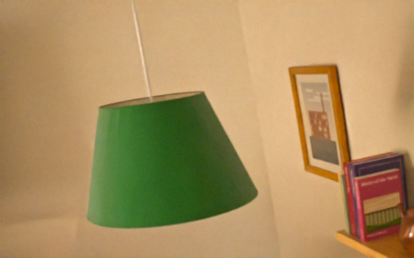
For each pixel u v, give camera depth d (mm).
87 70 2515
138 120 1013
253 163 2760
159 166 999
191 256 2731
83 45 2499
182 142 1014
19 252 2517
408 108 1561
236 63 2687
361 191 1535
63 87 2496
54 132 2507
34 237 2529
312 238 2420
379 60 1647
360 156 1885
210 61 2654
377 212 1556
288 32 2204
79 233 2581
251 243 2803
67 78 2496
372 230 1558
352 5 1713
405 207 1605
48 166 2515
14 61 2427
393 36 1548
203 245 2740
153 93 2602
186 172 1004
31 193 2507
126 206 1004
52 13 2447
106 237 2616
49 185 2524
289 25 2180
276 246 2839
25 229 2515
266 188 2791
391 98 1633
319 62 2017
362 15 1674
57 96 2493
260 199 2790
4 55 2413
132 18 2541
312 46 2040
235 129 2719
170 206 989
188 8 2601
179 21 2597
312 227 2396
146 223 989
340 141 1933
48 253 2553
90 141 2552
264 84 2569
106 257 2625
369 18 1642
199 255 2741
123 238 2637
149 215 990
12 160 2470
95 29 2504
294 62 2217
